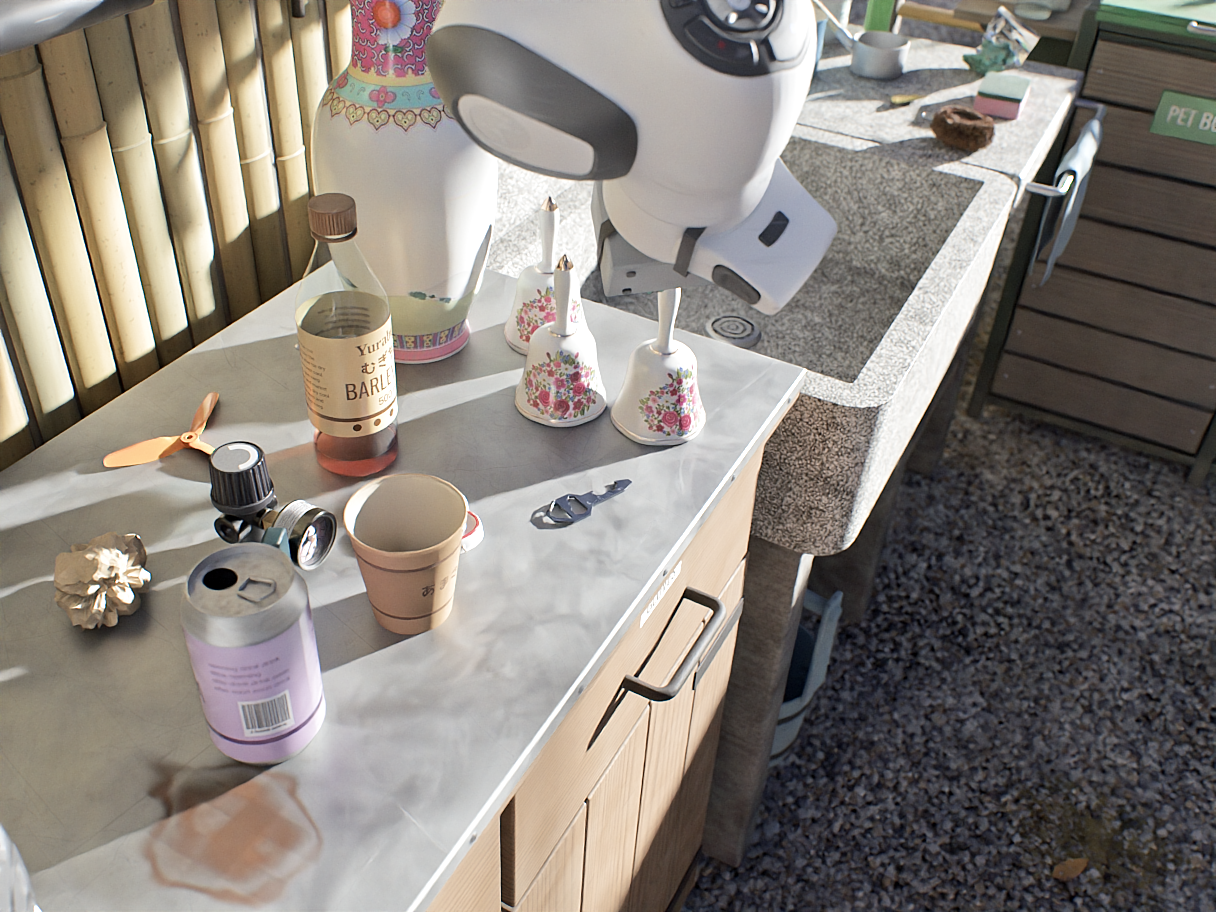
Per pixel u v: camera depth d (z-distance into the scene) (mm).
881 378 1116
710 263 626
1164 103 1956
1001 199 1449
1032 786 1721
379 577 709
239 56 1046
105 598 725
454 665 727
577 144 539
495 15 517
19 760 657
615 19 499
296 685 629
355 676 717
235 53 1042
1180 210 2036
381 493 744
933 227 1554
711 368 1008
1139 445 2309
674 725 1076
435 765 667
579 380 917
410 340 978
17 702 689
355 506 728
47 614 746
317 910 593
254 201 1127
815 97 1700
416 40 844
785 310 1523
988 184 1483
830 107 1671
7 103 857
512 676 722
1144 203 2059
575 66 517
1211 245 2042
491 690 712
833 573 1924
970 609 2024
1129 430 2296
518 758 673
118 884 600
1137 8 1903
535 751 689
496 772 665
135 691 700
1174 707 1868
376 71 852
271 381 963
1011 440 2402
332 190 886
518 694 711
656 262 674
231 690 612
